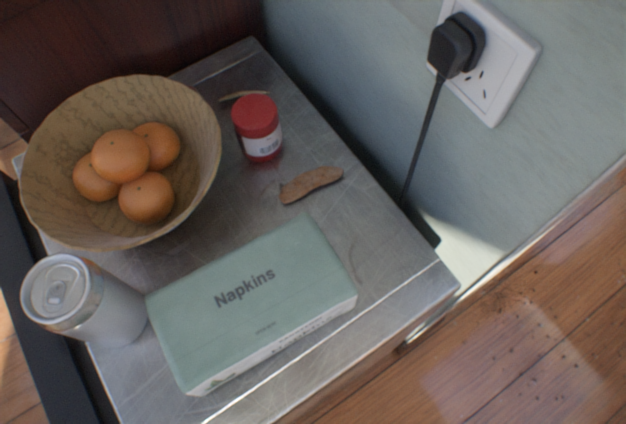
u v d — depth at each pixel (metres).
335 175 0.512
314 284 0.401
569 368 1.017
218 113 0.562
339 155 0.531
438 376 1.020
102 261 0.481
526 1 0.259
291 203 0.505
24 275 0.480
